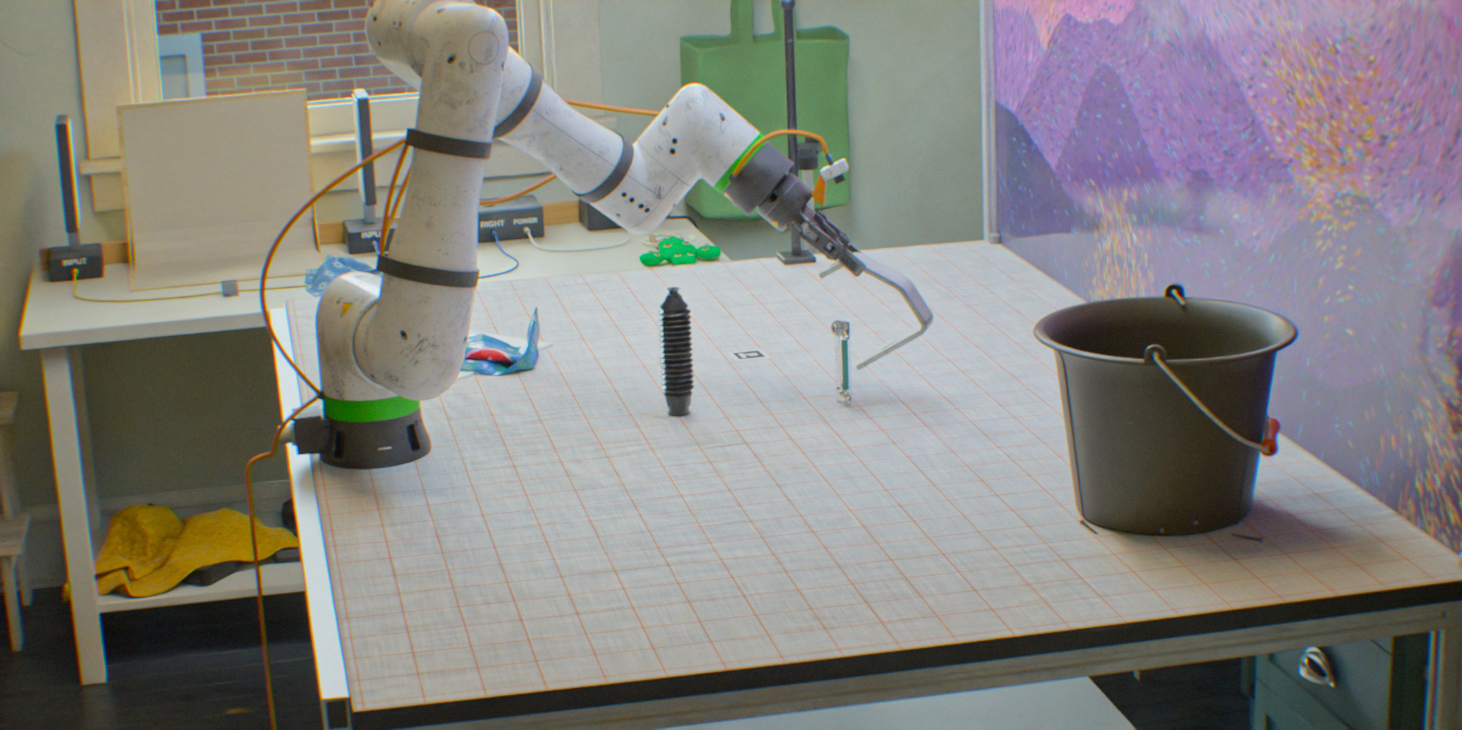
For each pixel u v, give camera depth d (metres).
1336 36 3.085
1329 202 3.159
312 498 3.290
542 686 2.632
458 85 3.157
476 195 3.214
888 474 3.284
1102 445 2.993
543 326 4.115
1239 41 3.391
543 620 2.819
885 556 2.980
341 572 2.998
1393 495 3.055
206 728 4.664
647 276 4.432
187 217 5.202
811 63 5.448
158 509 5.234
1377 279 3.043
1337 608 2.792
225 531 5.114
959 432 3.452
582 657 2.707
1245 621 2.771
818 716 4.045
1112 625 2.738
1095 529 3.041
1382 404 3.063
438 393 3.242
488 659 2.712
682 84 5.434
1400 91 2.926
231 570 5.039
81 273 5.060
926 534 3.050
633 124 5.493
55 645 5.104
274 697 4.801
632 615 2.824
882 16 5.552
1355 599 2.793
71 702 4.805
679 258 4.928
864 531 3.070
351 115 5.394
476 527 3.142
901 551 2.994
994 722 3.991
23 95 5.179
